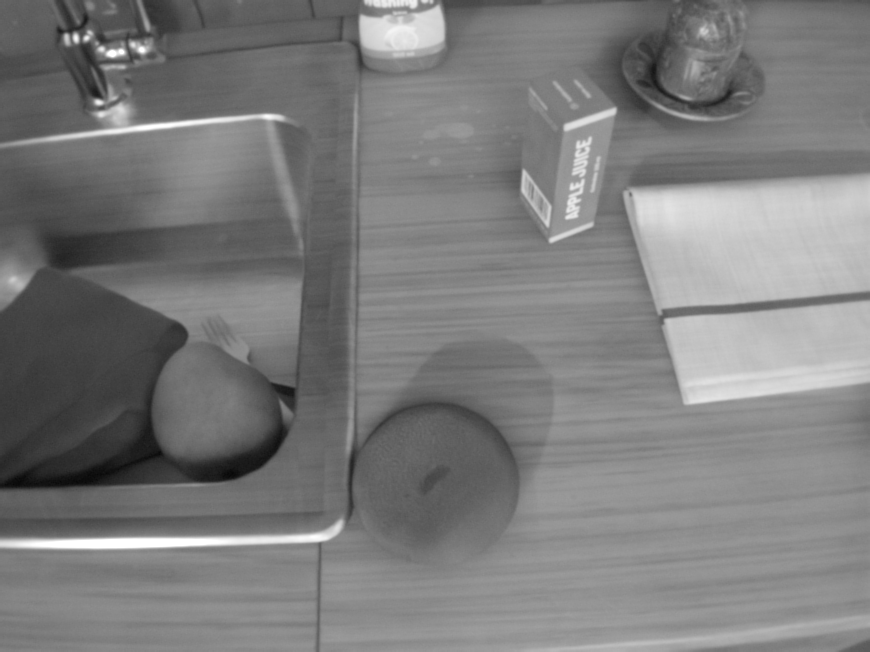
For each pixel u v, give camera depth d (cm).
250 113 62.7
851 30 66.4
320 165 58.8
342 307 51.2
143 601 41.4
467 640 39.6
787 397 46.2
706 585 40.3
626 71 60.8
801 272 50.7
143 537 43.1
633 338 49.2
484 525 40.7
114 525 43.5
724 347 47.6
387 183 57.7
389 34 61.0
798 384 46.3
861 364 46.3
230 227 73.1
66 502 44.6
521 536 42.5
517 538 42.5
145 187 68.2
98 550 43.1
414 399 47.6
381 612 40.6
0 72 69.4
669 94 60.6
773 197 53.2
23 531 43.5
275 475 45.0
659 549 41.6
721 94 59.7
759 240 52.3
